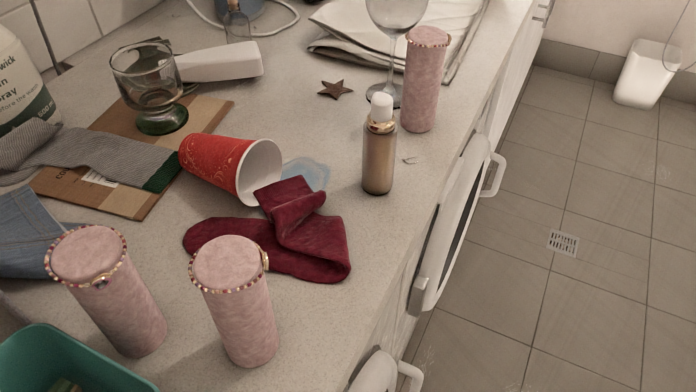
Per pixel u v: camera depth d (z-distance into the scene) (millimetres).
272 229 528
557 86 2332
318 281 486
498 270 1587
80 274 338
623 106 2223
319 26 863
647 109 2190
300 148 632
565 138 2060
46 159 600
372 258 510
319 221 532
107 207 553
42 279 490
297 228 524
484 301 1506
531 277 1569
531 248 1651
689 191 1843
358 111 689
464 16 862
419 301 991
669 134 2082
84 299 357
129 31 848
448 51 776
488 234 1693
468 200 1286
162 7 913
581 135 2075
